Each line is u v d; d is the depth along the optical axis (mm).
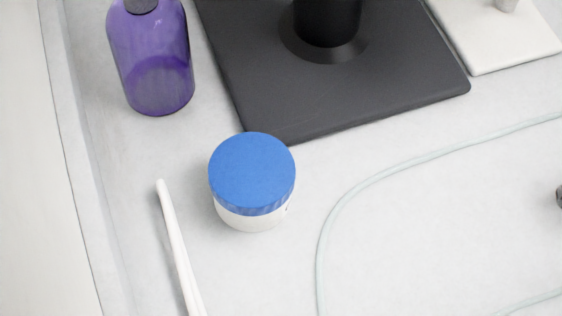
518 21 600
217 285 486
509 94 572
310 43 565
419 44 578
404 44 577
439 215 514
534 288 483
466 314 474
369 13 595
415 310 477
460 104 566
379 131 552
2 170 260
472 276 489
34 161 343
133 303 460
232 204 464
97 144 545
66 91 498
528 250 499
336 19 532
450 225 510
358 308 478
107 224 460
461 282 487
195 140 547
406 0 604
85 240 439
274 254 499
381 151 542
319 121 537
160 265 493
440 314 475
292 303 480
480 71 572
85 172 464
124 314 414
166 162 537
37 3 546
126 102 565
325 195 523
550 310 474
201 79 577
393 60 568
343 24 540
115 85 574
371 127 554
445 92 553
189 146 544
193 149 543
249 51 572
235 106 549
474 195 523
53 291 288
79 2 624
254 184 471
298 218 513
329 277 490
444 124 556
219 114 559
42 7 543
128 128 552
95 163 512
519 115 561
